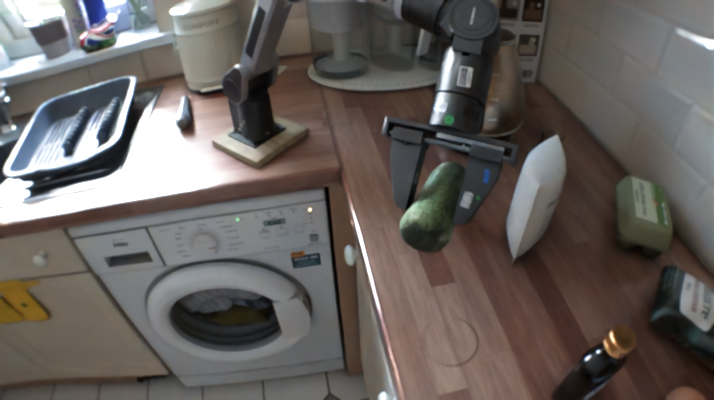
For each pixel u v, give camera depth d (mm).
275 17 601
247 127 791
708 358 396
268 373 1326
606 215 663
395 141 452
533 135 850
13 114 1051
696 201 572
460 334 510
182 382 1291
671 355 451
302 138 847
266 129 804
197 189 736
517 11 898
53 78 1018
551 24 915
